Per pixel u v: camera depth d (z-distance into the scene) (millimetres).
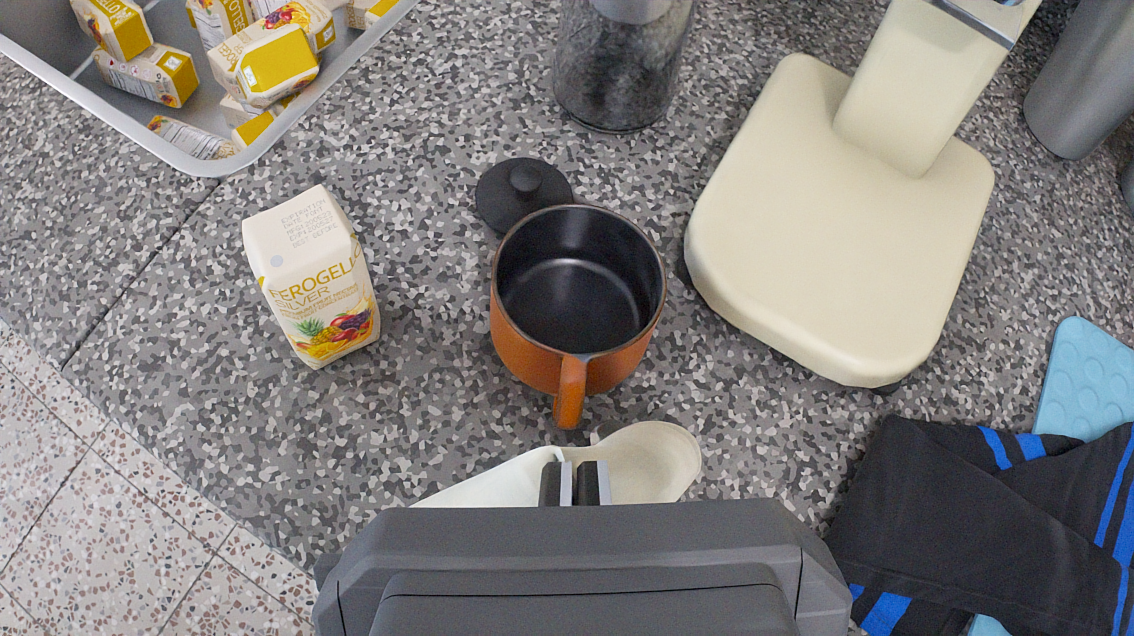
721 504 188
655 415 425
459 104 504
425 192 473
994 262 488
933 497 392
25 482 1221
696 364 439
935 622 380
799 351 422
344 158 480
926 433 423
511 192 466
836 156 469
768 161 462
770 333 424
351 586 171
